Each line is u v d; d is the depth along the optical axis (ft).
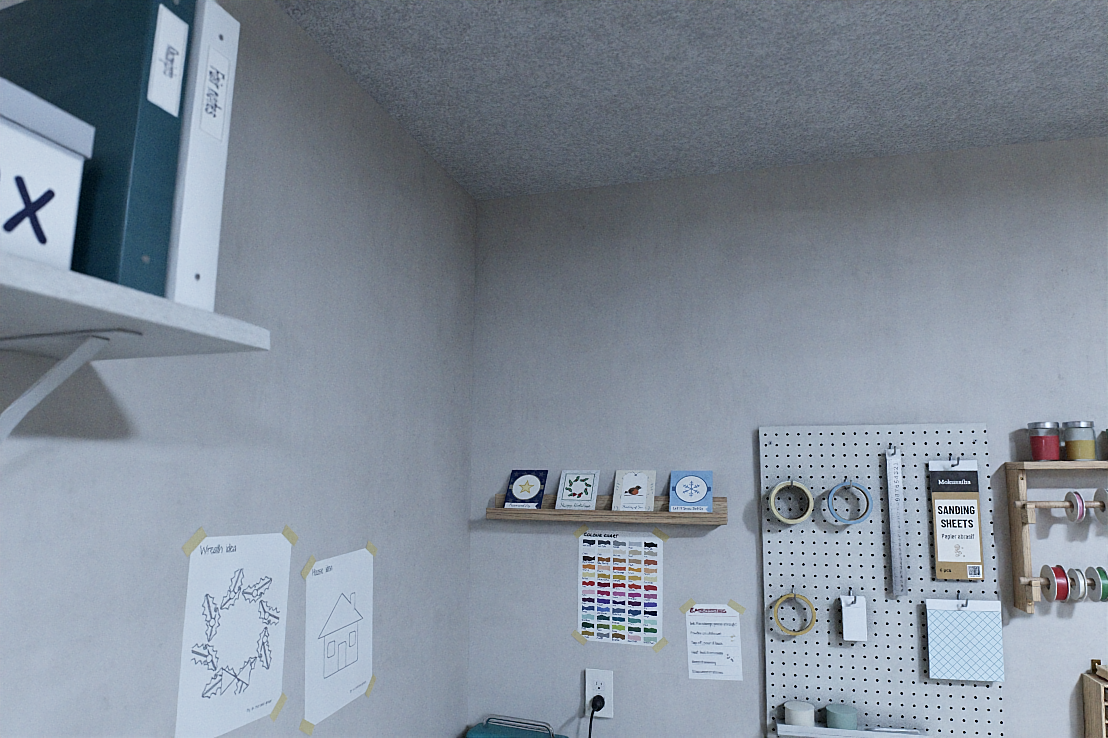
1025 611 4.416
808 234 5.392
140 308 1.649
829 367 5.211
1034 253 4.883
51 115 1.479
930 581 4.736
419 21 3.705
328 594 3.826
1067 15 3.506
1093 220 4.790
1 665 2.061
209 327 1.875
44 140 1.473
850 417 5.118
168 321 1.734
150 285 1.721
